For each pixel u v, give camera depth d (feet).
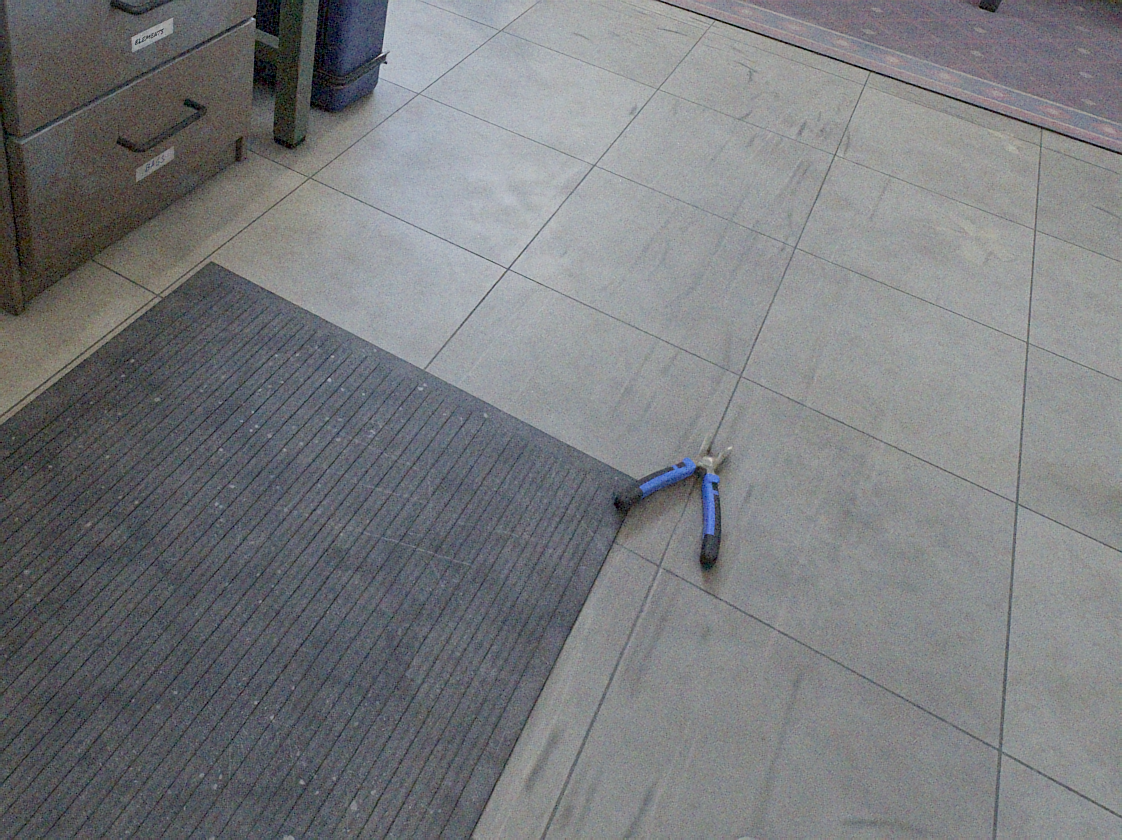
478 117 5.568
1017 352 4.532
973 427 4.098
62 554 3.086
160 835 2.506
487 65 6.081
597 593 3.240
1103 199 5.773
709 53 6.642
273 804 2.601
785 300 4.610
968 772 2.926
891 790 2.853
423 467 3.539
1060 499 3.842
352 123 5.341
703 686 3.031
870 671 3.146
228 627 2.971
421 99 5.644
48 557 3.072
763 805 2.772
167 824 2.528
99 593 3.004
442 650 3.002
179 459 3.428
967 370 4.383
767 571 3.396
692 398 4.015
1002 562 3.561
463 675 2.944
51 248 3.803
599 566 3.312
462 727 2.821
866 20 7.435
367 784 2.670
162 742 2.683
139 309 4.004
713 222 5.044
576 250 4.703
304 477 3.442
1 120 3.400
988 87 6.767
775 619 3.251
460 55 6.139
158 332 3.897
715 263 4.767
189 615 2.985
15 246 3.711
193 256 4.305
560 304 4.373
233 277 4.216
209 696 2.798
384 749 2.749
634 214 5.007
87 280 4.098
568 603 3.186
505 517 3.419
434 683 2.913
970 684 3.156
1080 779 2.954
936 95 6.593
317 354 3.920
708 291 4.587
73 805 2.538
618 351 4.180
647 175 5.318
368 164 5.048
